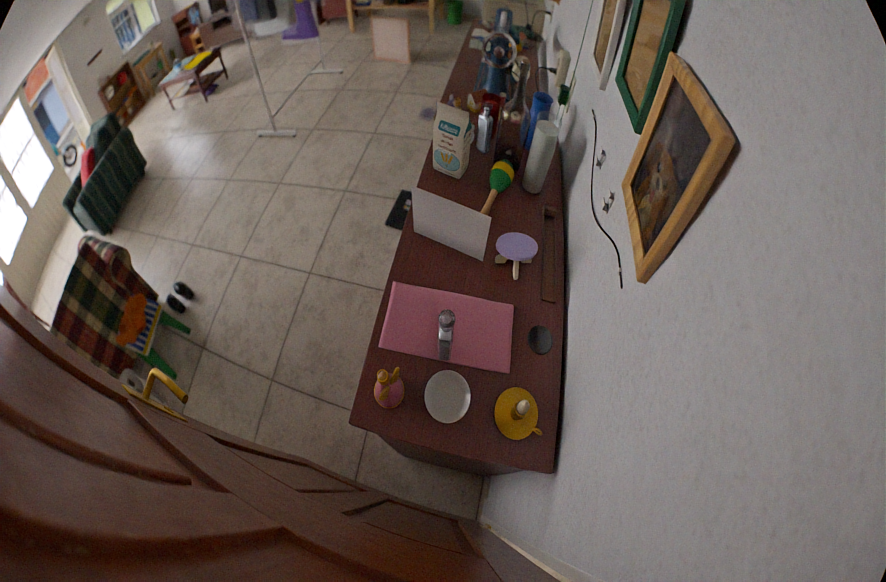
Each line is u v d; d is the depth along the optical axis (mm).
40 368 110
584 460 441
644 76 353
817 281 90
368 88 2517
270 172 2060
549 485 565
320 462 1298
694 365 233
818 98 62
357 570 267
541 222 779
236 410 1364
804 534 57
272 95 2568
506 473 898
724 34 160
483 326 655
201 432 508
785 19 66
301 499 453
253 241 1794
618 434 358
